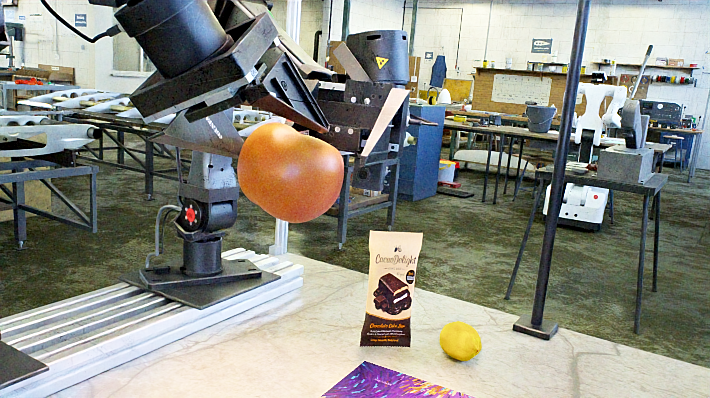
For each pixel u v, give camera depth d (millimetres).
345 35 6430
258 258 1122
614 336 3228
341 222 4327
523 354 901
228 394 729
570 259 4624
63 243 4045
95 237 4231
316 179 474
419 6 14064
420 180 6351
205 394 725
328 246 4460
